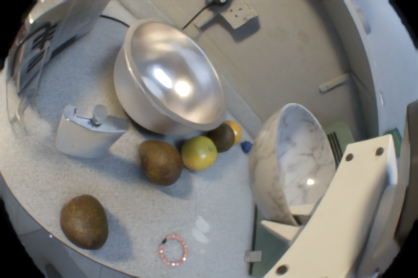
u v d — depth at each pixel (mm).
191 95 487
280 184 122
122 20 436
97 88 321
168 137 434
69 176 223
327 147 205
